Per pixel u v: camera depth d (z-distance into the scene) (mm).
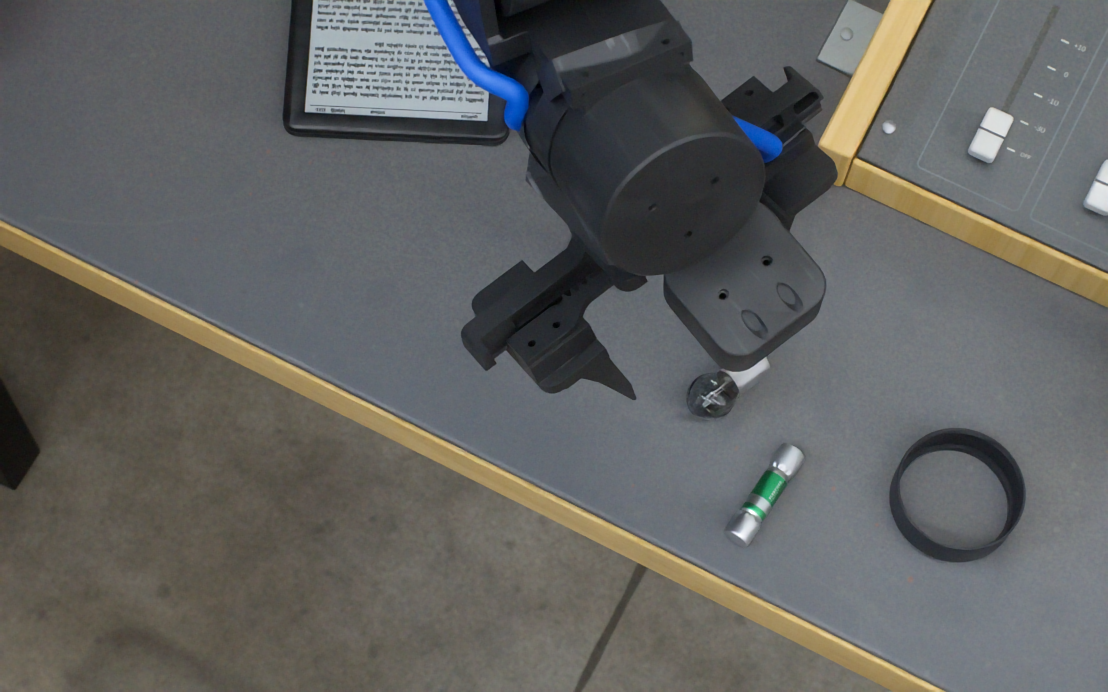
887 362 1096
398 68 1135
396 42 1140
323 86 1129
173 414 1870
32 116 1123
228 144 1123
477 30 766
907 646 1044
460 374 1083
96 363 1884
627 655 1813
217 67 1138
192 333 1105
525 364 866
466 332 870
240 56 1141
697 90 755
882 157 1102
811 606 1049
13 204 1105
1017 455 1081
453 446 1070
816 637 1051
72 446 1856
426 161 1125
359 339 1087
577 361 871
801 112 893
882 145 1103
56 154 1116
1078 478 1079
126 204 1108
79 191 1109
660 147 731
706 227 767
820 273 803
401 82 1132
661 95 746
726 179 754
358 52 1137
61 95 1128
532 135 779
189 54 1140
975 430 1085
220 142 1123
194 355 1891
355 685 1793
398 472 1861
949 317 1107
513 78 786
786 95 889
